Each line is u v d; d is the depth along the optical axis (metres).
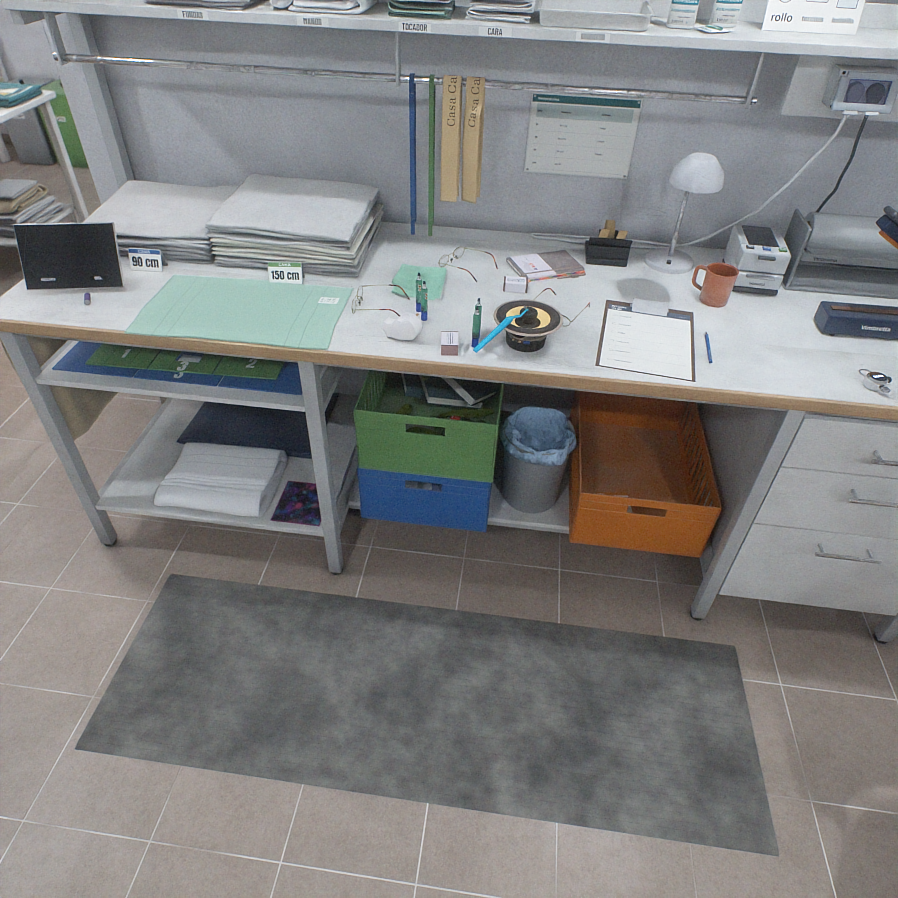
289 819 1.647
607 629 2.075
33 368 1.796
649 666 1.978
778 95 1.786
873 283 1.894
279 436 2.373
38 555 2.233
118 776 1.712
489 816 1.664
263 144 2.053
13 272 3.677
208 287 1.788
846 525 1.762
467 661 1.976
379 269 1.898
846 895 1.556
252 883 1.544
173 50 1.910
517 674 1.949
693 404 2.279
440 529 2.364
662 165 1.940
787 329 1.711
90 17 1.882
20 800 1.664
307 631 2.037
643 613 2.123
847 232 1.794
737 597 2.178
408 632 2.043
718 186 1.558
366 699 1.879
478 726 1.829
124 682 1.898
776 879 1.577
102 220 1.895
